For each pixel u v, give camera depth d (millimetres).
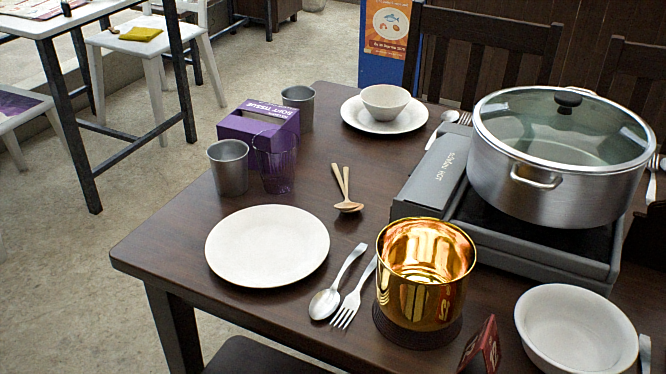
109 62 2959
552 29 1419
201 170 2427
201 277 853
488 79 2635
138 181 2356
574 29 2349
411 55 1635
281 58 3450
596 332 748
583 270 783
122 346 1657
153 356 1628
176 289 850
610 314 730
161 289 937
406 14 2676
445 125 1056
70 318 1743
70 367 1595
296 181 1065
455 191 907
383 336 763
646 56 1334
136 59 3130
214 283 843
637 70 1355
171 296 948
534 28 1443
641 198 1026
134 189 2308
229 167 978
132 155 2523
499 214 892
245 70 3298
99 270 1918
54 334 1692
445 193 875
